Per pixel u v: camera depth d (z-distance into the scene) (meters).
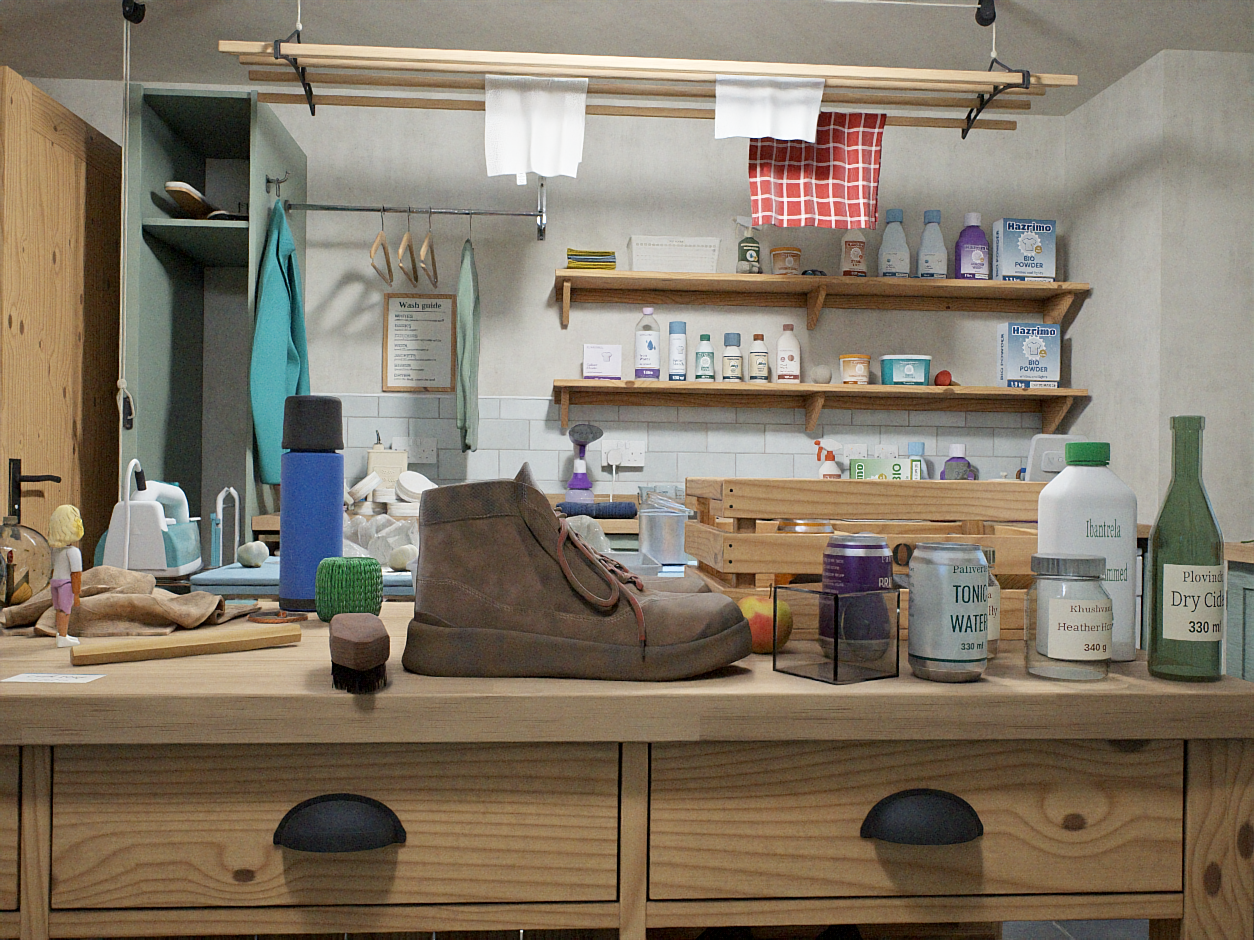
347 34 3.234
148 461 3.169
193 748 0.870
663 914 0.899
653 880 0.896
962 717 0.893
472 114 3.732
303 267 3.654
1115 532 1.046
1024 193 3.874
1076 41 3.217
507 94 2.871
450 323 3.720
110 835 0.865
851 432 3.828
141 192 3.017
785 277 3.557
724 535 1.155
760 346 3.638
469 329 3.193
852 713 0.886
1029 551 1.181
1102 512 1.046
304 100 2.934
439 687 0.886
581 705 0.870
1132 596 1.051
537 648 0.931
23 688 0.861
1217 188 3.279
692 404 3.767
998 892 0.918
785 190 3.031
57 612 1.074
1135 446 3.395
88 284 3.140
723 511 1.156
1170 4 2.958
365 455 3.707
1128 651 1.049
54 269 2.938
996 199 3.866
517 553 0.938
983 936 1.413
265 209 3.151
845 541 1.038
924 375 3.659
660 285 3.663
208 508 3.668
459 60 2.617
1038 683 0.936
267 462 3.035
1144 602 3.281
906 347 3.843
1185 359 3.271
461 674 0.929
